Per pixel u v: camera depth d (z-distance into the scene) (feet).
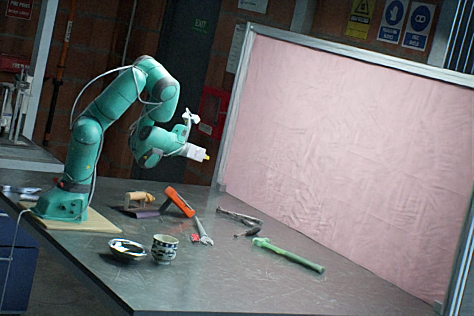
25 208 12.003
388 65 12.579
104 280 9.968
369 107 13.004
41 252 20.425
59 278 19.023
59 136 23.813
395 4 14.993
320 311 10.495
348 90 13.398
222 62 19.197
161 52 22.332
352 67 13.387
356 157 13.107
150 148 12.640
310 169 13.920
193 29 21.352
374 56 12.866
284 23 17.505
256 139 15.120
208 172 19.139
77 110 23.873
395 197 12.390
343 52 13.363
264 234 13.354
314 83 14.059
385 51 15.061
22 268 15.753
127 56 22.997
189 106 21.083
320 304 10.741
